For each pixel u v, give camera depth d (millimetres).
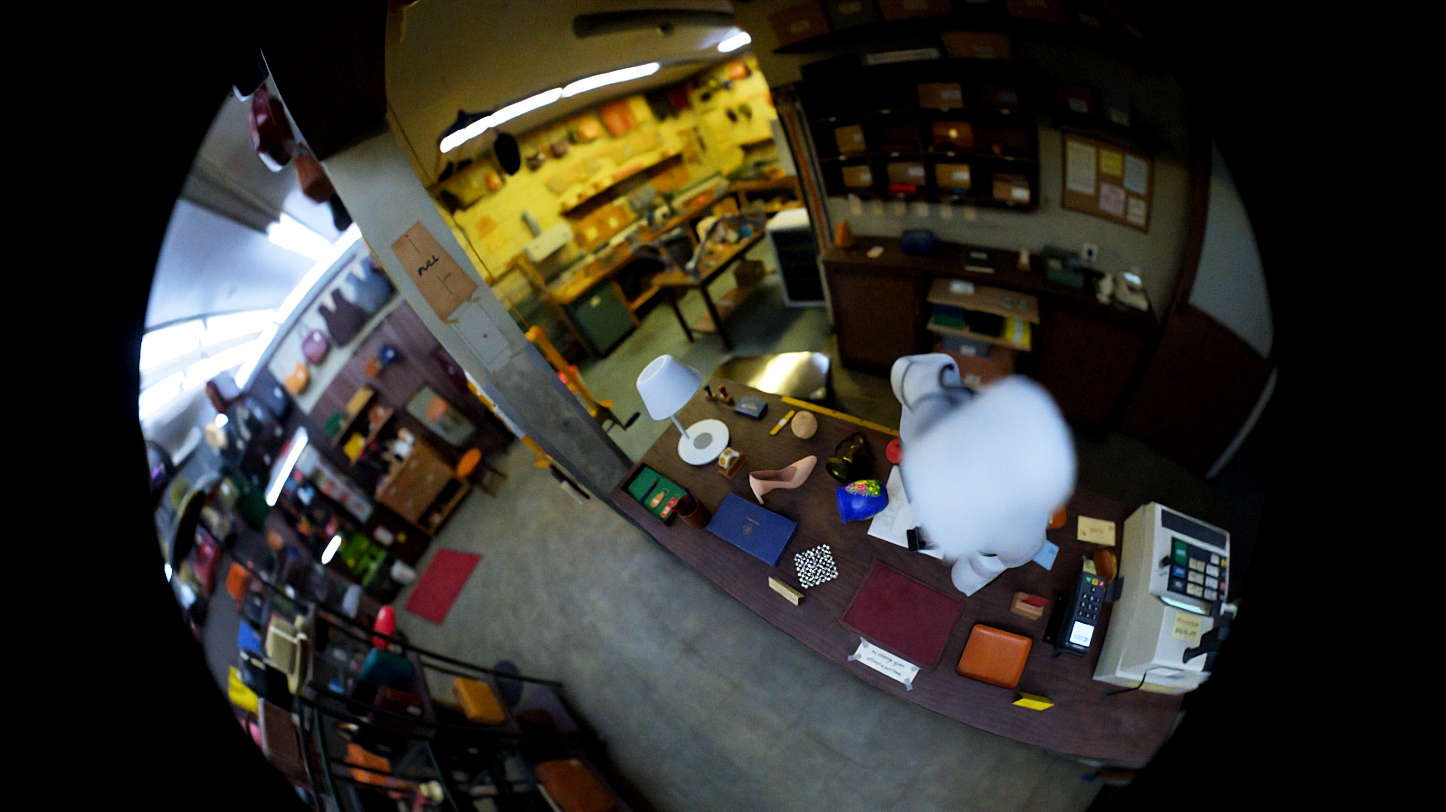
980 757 531
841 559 728
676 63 2642
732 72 3296
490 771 573
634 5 1110
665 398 905
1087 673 228
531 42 1048
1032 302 1225
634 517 1051
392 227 519
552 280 3687
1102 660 211
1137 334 669
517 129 2548
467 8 460
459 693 842
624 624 1651
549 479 2795
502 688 1433
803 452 989
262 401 1276
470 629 1879
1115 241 711
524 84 1585
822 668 1171
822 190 1833
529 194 3124
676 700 1257
